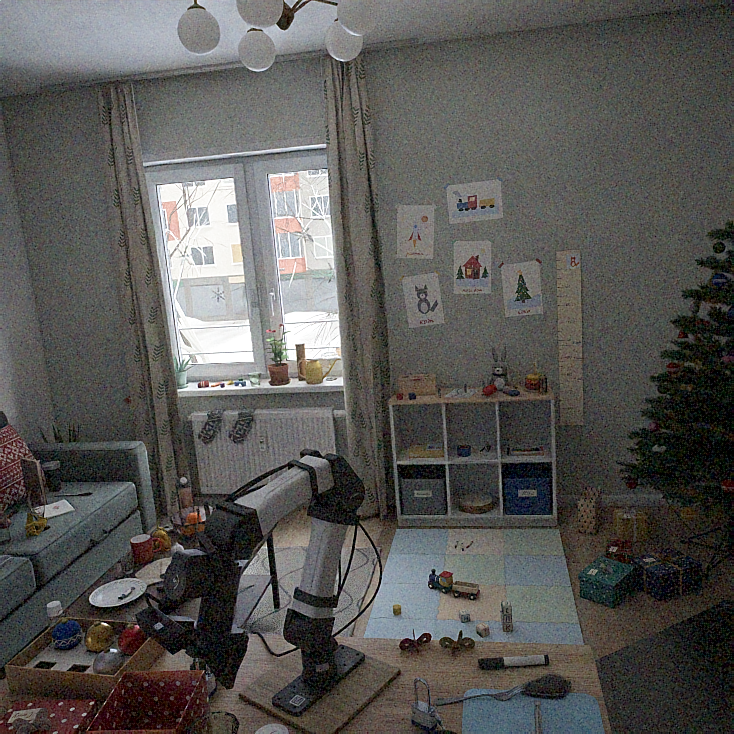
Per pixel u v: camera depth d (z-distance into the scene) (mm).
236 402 4277
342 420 4180
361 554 3620
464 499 3967
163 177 4245
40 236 4274
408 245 3892
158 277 4028
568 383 3891
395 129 3775
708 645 2121
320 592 1253
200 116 3946
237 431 4189
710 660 2051
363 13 1880
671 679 1982
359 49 2204
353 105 3637
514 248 3797
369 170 3716
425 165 3787
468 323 3926
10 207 4185
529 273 3809
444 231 3843
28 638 2870
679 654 2089
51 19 2821
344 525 1285
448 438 3918
